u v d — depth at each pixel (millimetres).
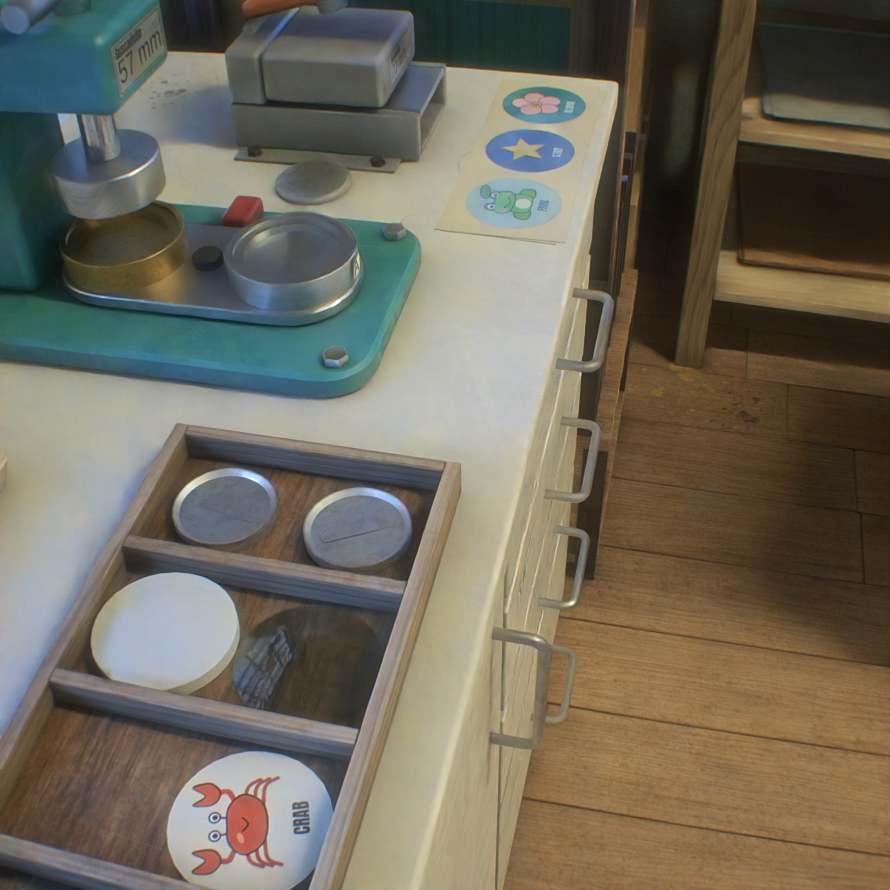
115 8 600
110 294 693
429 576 541
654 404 1759
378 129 839
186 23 1213
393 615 537
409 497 593
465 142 877
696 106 2057
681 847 1225
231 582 550
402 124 832
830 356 1837
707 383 1793
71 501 603
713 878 1197
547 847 1232
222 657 511
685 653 1416
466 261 757
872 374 1803
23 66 590
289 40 830
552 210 798
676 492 1620
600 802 1270
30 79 596
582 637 1439
